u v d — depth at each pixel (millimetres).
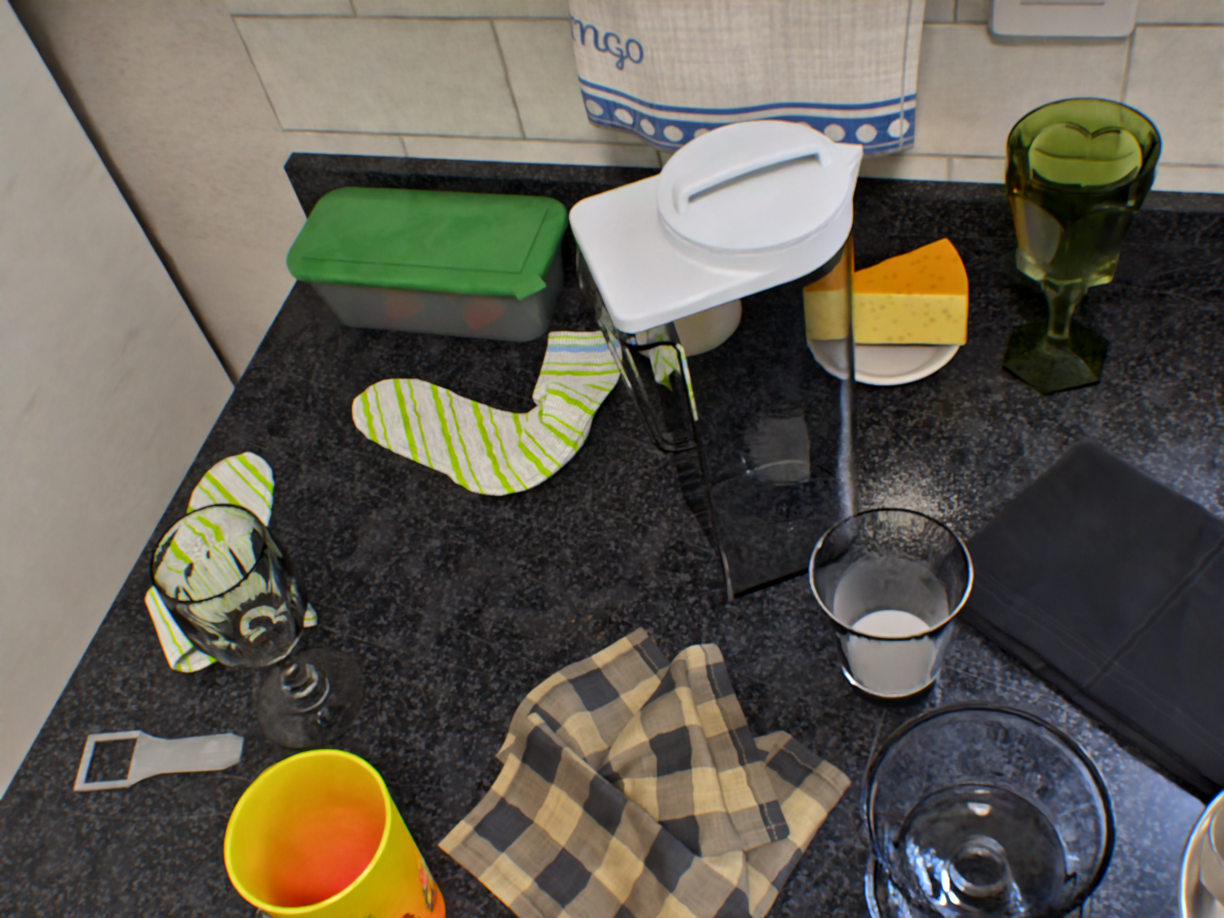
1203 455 815
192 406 1177
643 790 731
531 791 744
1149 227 852
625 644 801
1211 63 771
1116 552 774
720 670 778
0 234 940
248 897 607
